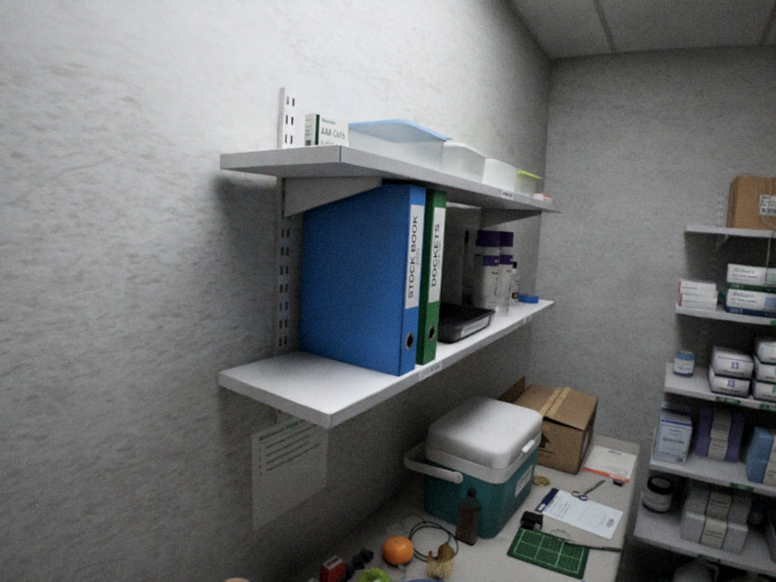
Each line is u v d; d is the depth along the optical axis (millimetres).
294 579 893
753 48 1612
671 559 1924
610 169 1991
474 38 1347
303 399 601
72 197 492
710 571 1823
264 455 803
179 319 634
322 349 794
